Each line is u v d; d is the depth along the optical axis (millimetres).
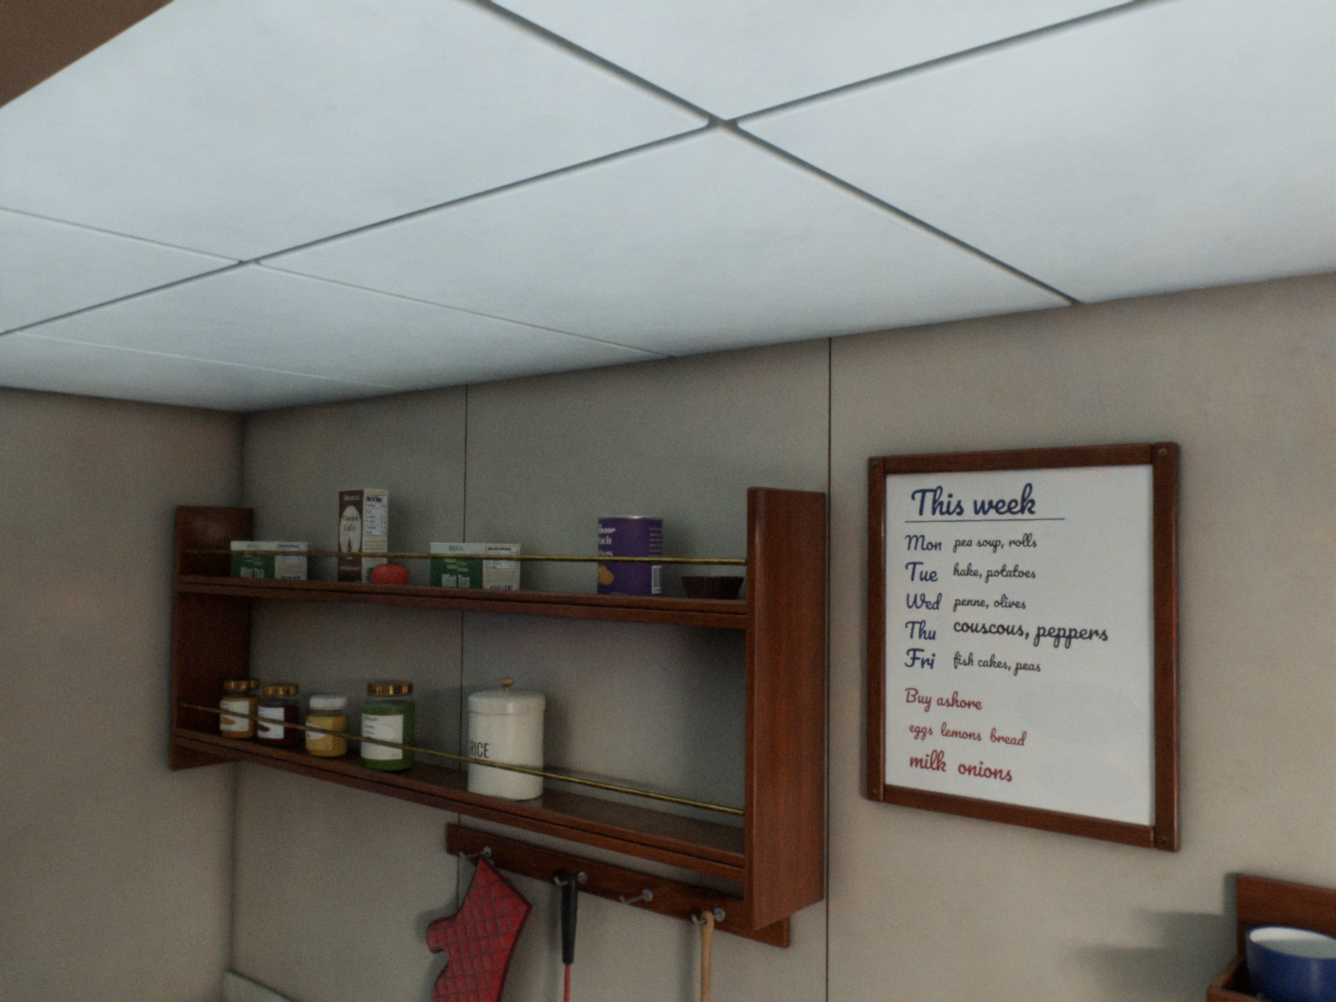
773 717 1256
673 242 948
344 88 636
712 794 1448
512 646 1699
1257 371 1059
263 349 1491
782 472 1398
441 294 1154
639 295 1149
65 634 1951
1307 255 968
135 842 2038
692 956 1459
